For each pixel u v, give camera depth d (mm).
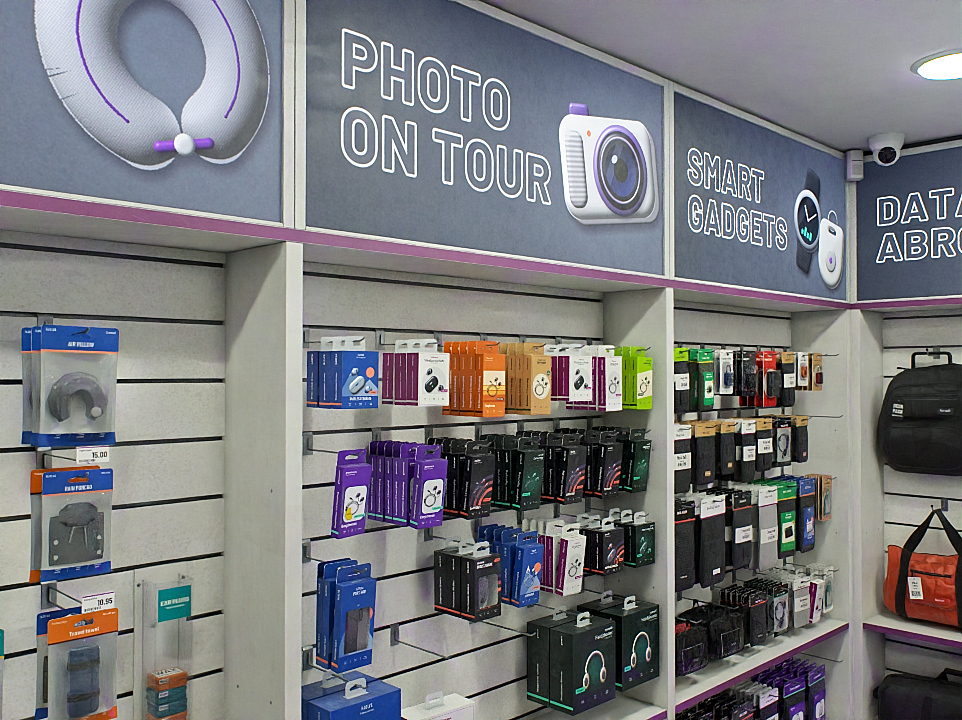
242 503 1710
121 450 1616
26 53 1309
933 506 3356
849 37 2222
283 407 1611
